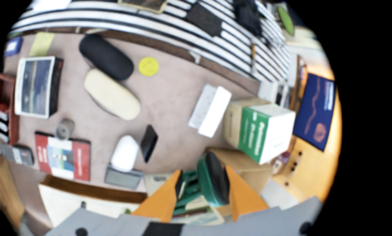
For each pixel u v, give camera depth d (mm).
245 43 332
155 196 98
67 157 359
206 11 267
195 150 473
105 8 224
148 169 453
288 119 299
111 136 389
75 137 362
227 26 303
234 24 304
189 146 462
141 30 271
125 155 358
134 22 256
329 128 460
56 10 183
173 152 454
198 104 405
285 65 400
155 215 76
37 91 239
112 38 305
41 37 234
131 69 314
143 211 81
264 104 386
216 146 492
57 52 272
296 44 707
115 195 526
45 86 243
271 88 1120
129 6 231
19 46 200
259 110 329
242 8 252
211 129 371
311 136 631
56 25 215
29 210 1123
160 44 983
